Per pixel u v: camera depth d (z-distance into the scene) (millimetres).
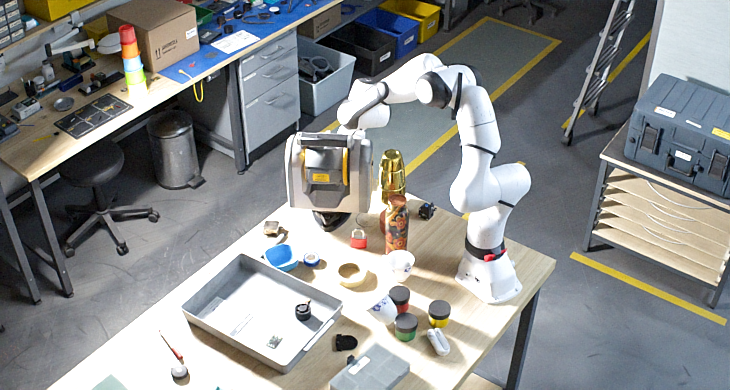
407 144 4546
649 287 3613
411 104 4895
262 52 4047
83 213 4019
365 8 5559
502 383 2953
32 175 3038
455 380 2137
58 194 4145
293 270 2488
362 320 2319
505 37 5654
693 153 3190
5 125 3249
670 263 3531
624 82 5175
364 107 2495
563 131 4680
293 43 4234
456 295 2405
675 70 3633
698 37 3471
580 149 4531
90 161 3626
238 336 2253
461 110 2233
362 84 2631
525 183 2282
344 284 2424
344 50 5197
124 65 3428
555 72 5259
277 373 2151
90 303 3495
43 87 3602
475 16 5934
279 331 2273
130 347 2207
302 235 2623
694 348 3293
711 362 3221
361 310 2352
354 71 5226
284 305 2359
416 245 2588
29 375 3126
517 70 5263
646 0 6309
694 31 3469
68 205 3929
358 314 2339
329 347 2233
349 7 5572
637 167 3383
